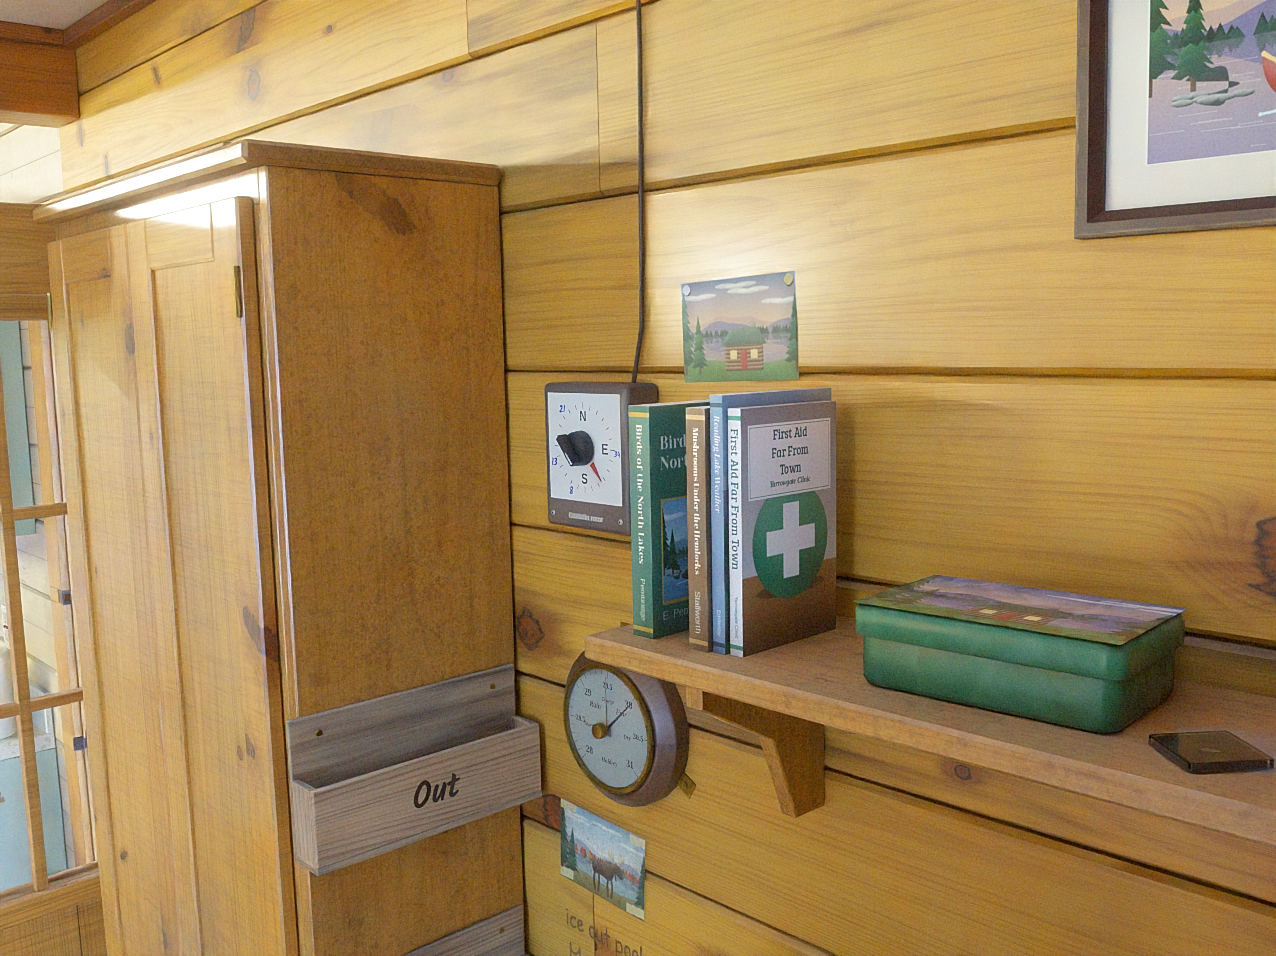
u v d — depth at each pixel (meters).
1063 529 0.856
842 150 0.964
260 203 1.119
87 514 1.538
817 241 0.992
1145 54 0.771
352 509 1.196
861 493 0.985
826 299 0.991
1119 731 0.700
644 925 1.247
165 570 1.336
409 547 1.248
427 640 1.273
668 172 1.111
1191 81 0.751
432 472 1.261
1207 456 0.775
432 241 1.240
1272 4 0.711
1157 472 0.801
